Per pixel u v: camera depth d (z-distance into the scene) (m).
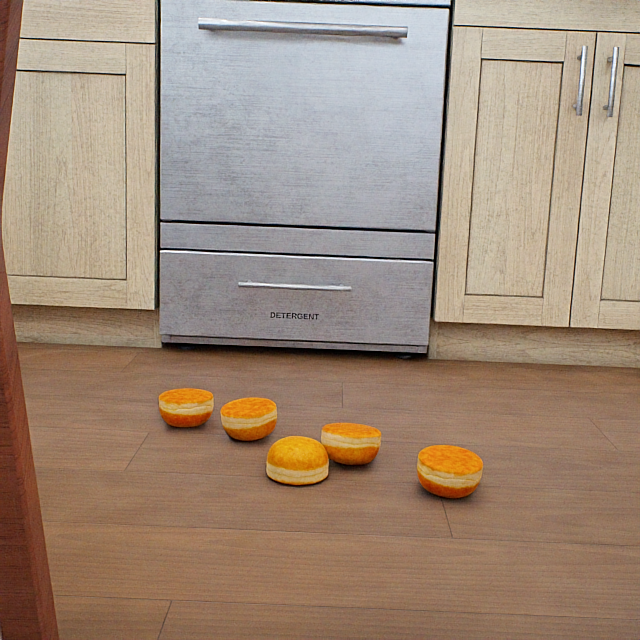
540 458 1.418
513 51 1.845
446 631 0.900
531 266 1.938
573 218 1.910
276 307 1.957
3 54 0.632
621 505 1.242
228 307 1.958
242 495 1.222
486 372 1.947
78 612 0.908
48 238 1.936
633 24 1.832
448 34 1.909
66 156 1.901
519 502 1.237
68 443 1.397
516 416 1.635
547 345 2.041
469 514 1.190
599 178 1.893
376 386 1.798
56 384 1.719
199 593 0.955
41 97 1.878
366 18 1.838
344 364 1.966
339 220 1.919
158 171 1.932
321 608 0.935
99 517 1.133
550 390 1.823
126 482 1.251
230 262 1.939
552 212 1.908
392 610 0.937
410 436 1.499
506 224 1.921
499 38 1.840
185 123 1.883
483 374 1.929
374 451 1.330
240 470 1.314
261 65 1.858
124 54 1.853
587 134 1.880
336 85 1.865
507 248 1.931
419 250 1.938
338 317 1.960
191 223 1.936
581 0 1.824
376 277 1.942
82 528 1.100
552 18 1.831
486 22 1.834
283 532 1.112
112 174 1.908
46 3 1.835
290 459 1.255
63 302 1.956
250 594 0.958
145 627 0.885
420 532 1.128
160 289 1.952
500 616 0.934
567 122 1.871
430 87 1.864
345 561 1.042
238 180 1.905
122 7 1.835
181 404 1.456
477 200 1.911
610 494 1.280
